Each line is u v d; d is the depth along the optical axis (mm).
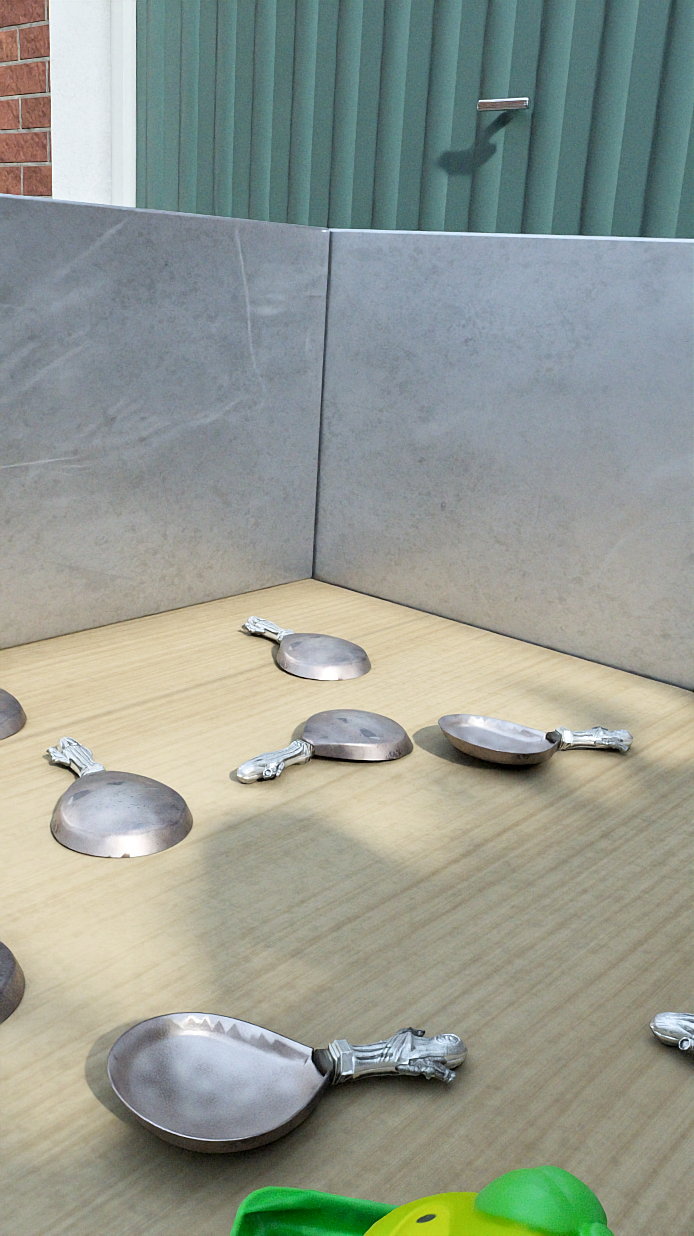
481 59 2053
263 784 622
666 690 809
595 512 839
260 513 972
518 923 502
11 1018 419
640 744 709
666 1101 397
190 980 448
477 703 761
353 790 622
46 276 759
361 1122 378
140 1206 339
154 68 2614
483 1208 211
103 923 483
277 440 966
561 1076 406
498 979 461
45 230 750
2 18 2638
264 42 2379
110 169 2738
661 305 775
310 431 995
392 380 943
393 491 964
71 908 492
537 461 864
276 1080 393
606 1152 372
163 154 2656
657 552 811
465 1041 422
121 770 628
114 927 480
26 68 2613
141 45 2636
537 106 1992
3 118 2708
